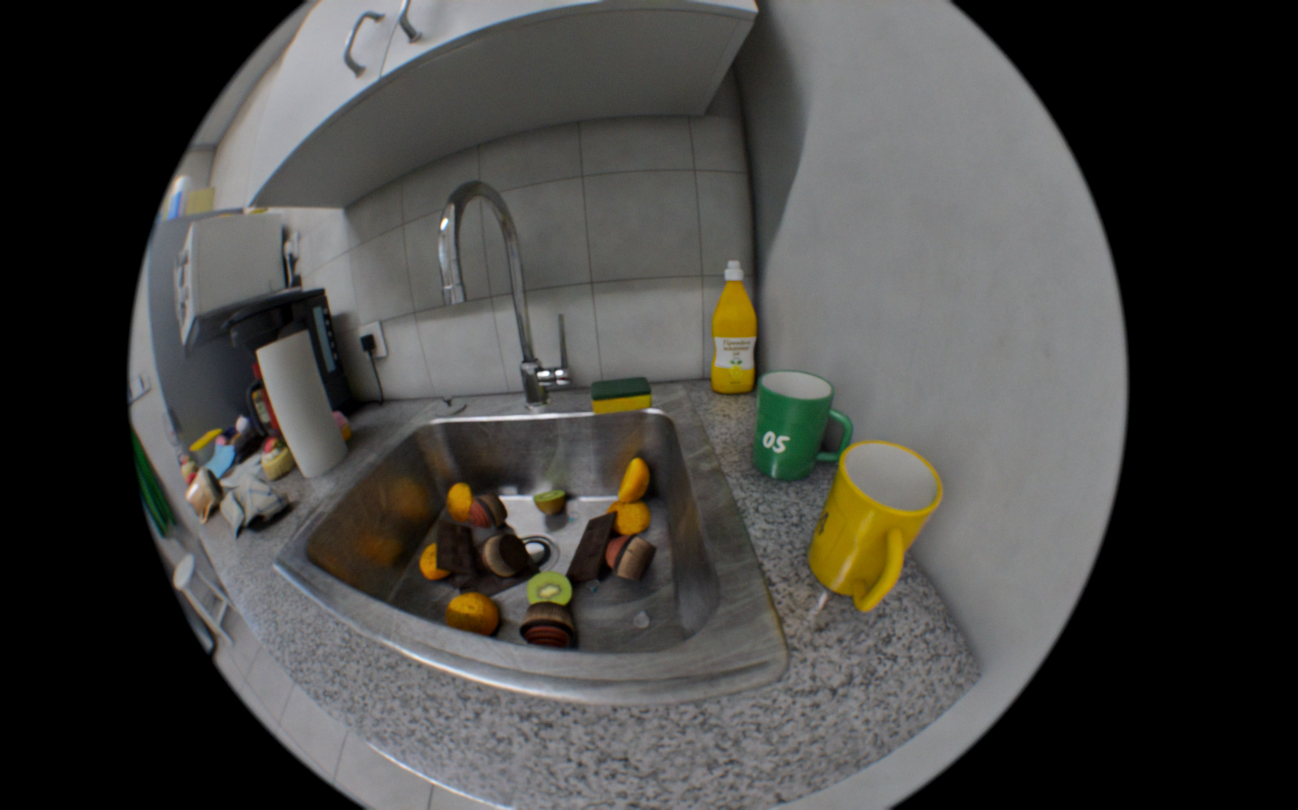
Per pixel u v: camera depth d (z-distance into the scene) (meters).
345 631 0.104
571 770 0.058
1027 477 0.054
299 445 0.269
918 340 0.168
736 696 0.099
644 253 0.489
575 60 0.219
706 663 0.124
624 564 0.331
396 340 0.543
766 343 0.503
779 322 0.442
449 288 0.248
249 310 0.221
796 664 0.108
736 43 0.176
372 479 0.324
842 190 0.222
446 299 0.252
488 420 0.474
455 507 0.433
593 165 0.428
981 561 0.075
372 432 0.439
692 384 0.552
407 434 0.428
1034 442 0.052
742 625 0.145
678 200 0.452
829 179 0.237
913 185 0.128
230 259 0.206
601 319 0.533
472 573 0.326
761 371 0.537
